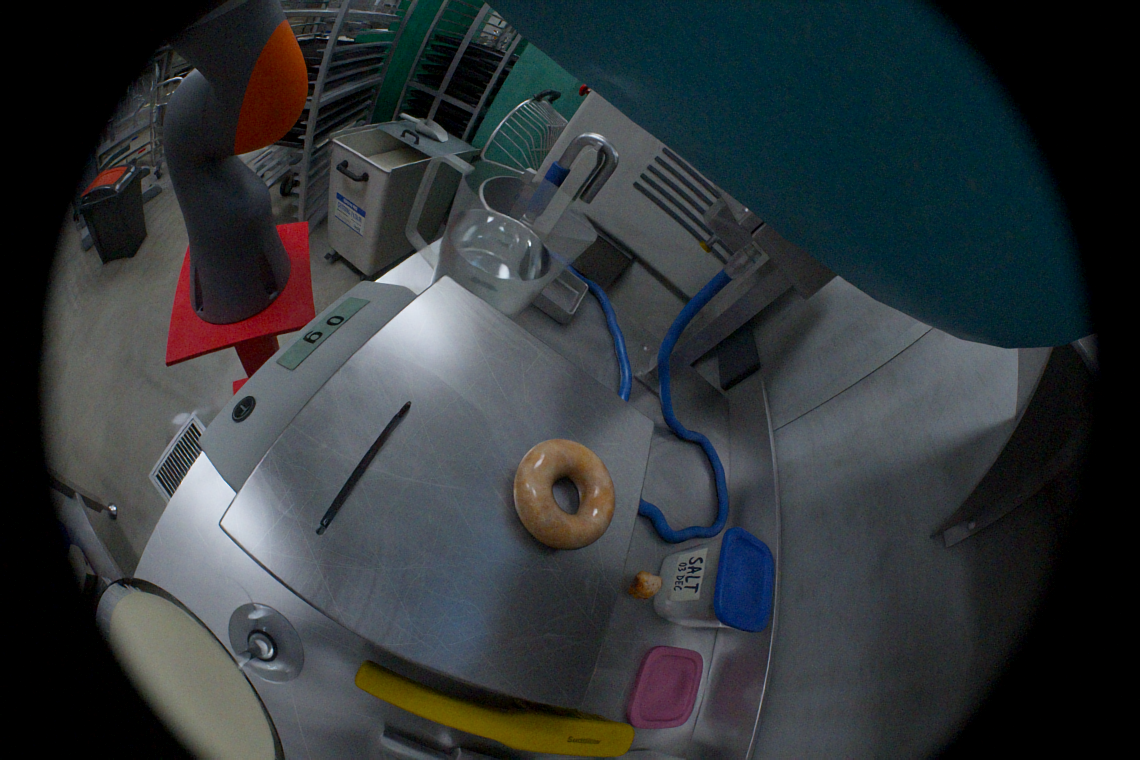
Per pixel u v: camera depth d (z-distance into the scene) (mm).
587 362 514
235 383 782
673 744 229
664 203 634
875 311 431
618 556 256
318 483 164
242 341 366
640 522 408
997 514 102
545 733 163
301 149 723
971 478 160
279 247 408
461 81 1048
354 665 163
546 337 494
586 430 311
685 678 299
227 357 797
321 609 124
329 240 1175
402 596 158
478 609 178
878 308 426
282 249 425
